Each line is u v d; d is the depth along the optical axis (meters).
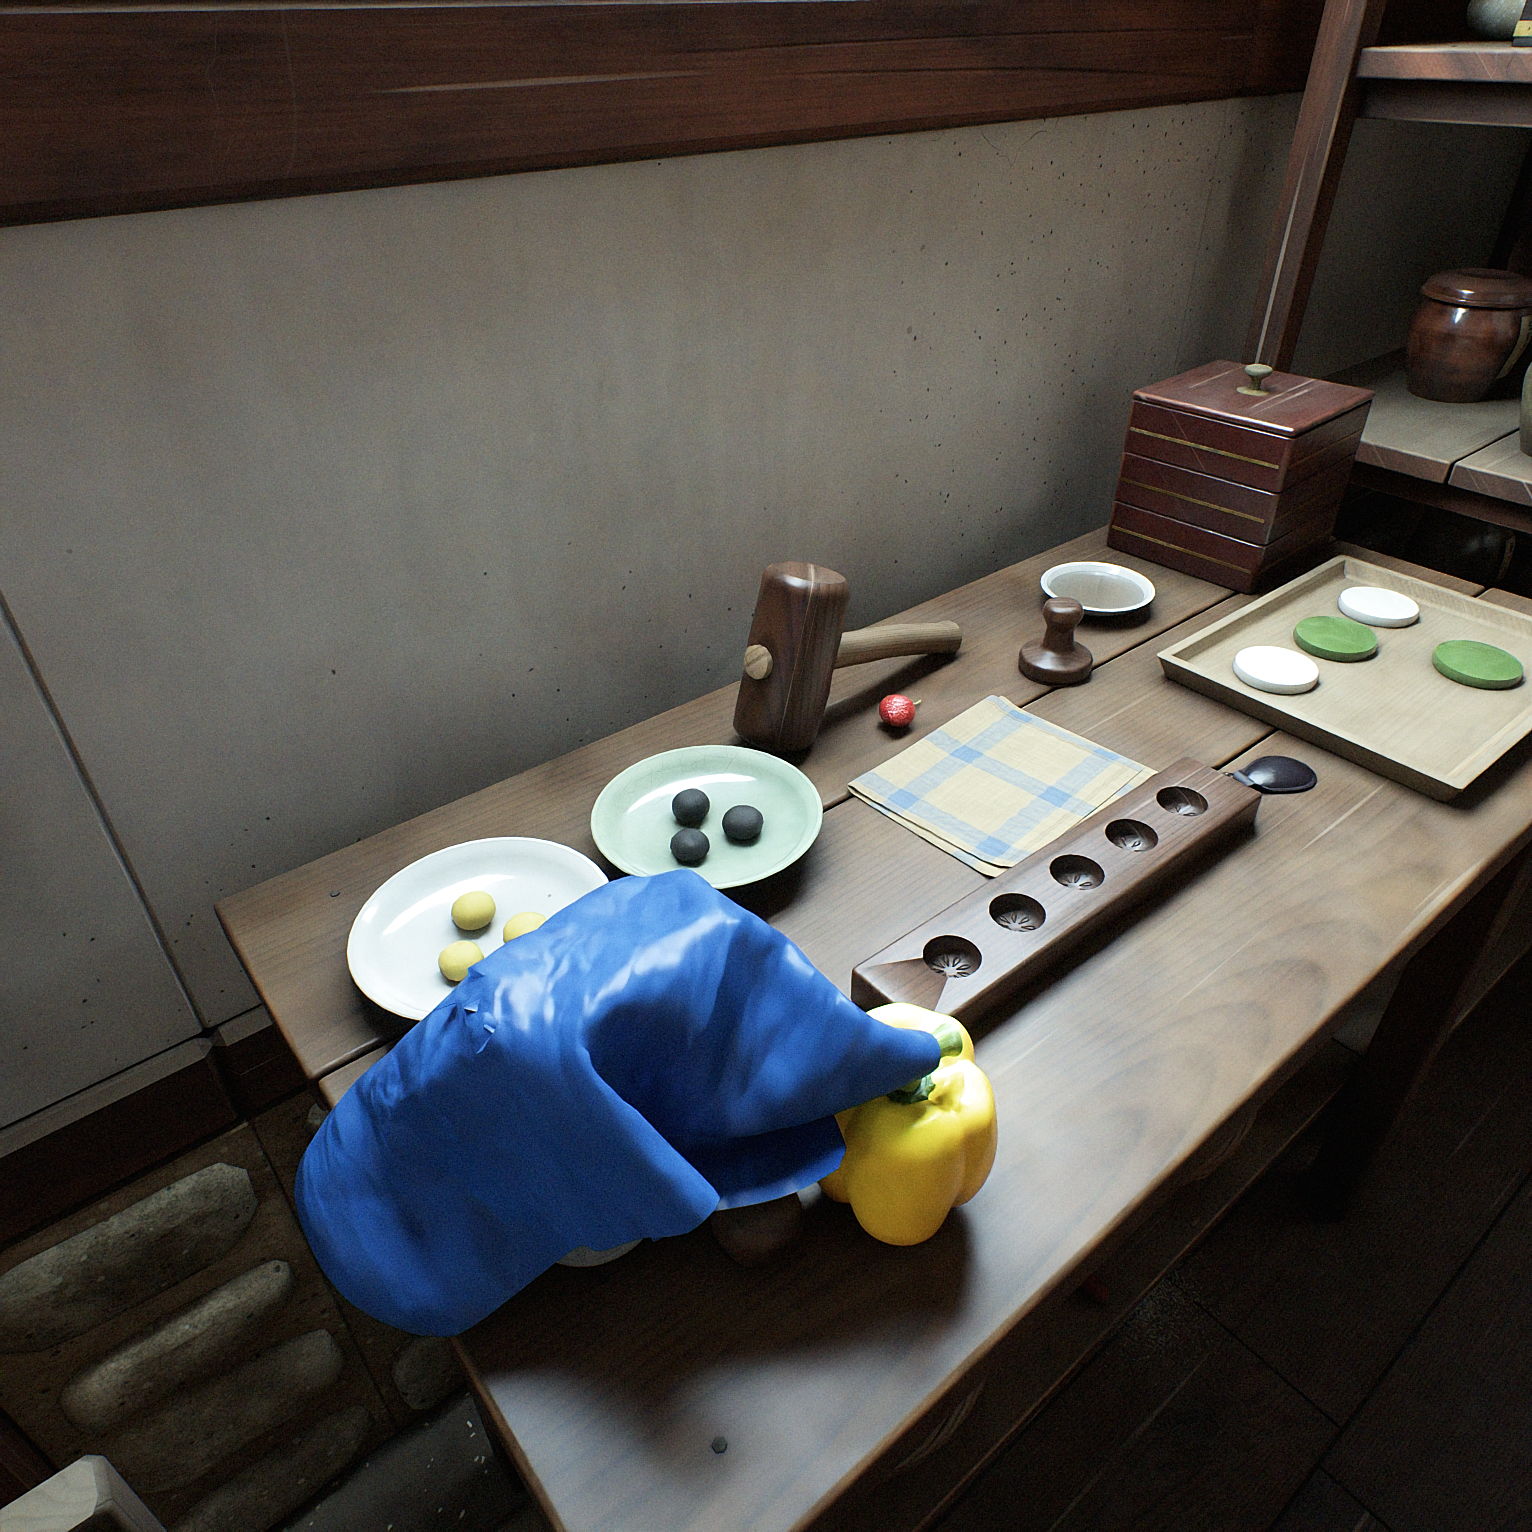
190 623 0.656
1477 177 1.468
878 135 0.816
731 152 0.744
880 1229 0.456
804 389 0.881
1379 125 1.253
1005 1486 1.103
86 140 0.512
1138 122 0.991
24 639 0.603
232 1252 0.888
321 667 0.722
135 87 0.515
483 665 0.803
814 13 0.721
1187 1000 0.596
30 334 0.543
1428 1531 1.064
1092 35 0.887
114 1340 0.850
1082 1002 0.596
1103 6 0.881
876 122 0.791
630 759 0.796
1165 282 1.126
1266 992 0.600
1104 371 1.128
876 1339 0.447
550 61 0.629
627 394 0.778
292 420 0.641
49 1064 0.726
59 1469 0.875
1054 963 0.611
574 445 0.769
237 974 0.788
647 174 0.713
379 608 0.730
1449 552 1.500
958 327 0.962
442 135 0.610
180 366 0.592
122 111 0.516
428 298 0.659
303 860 0.780
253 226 0.584
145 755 0.674
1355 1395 1.169
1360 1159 1.267
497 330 0.696
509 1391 0.433
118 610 0.627
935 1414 0.436
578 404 0.756
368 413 0.667
